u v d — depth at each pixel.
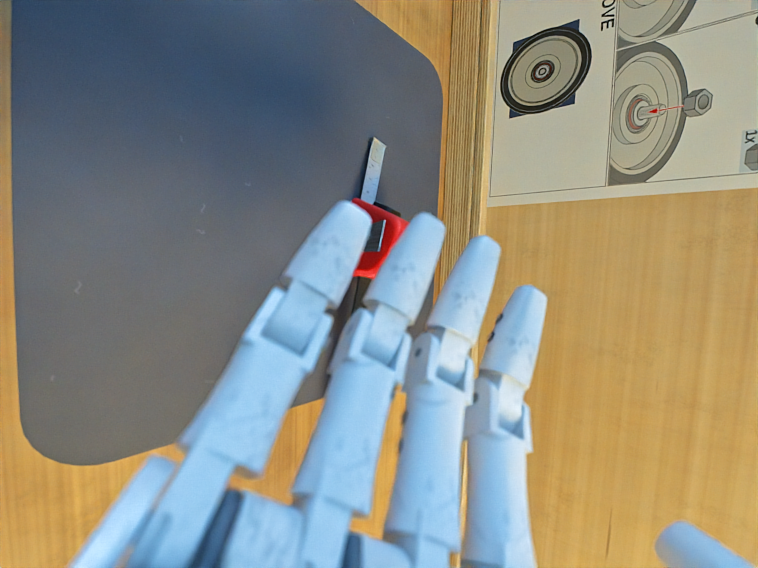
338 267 0.068
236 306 0.171
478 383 0.086
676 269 0.211
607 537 0.238
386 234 0.184
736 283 0.194
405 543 0.054
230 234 0.166
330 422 0.058
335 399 0.061
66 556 0.130
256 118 0.170
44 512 0.125
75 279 0.125
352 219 0.073
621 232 0.229
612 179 0.231
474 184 0.274
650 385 0.221
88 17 0.121
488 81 0.264
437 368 0.078
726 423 0.198
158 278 0.145
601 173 0.235
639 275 0.224
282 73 0.178
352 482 0.052
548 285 0.259
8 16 0.109
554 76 0.251
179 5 0.142
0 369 0.114
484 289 0.088
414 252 0.080
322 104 0.198
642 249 0.222
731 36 0.191
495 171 0.282
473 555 0.061
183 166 0.148
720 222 0.198
